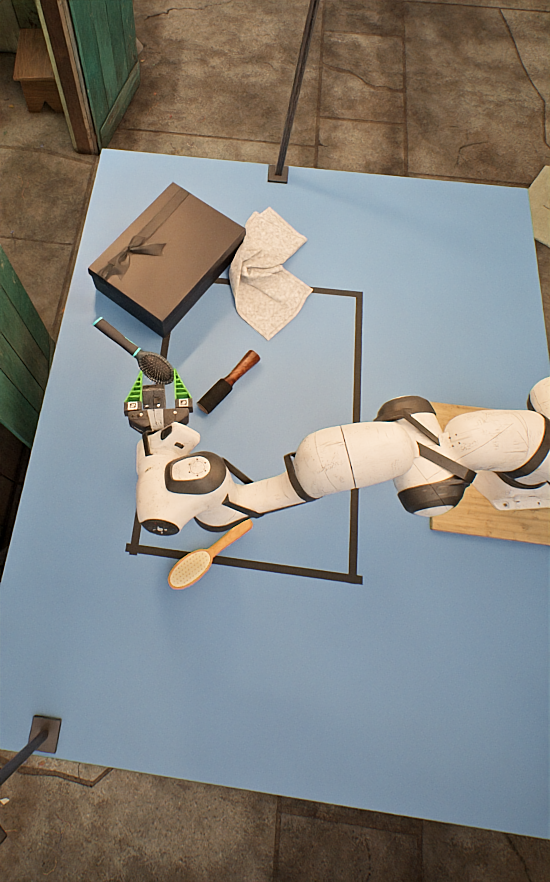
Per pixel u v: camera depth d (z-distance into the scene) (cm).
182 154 290.8
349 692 130.7
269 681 131.8
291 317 167.2
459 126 294.7
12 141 296.0
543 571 139.9
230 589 139.5
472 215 180.5
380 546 142.8
